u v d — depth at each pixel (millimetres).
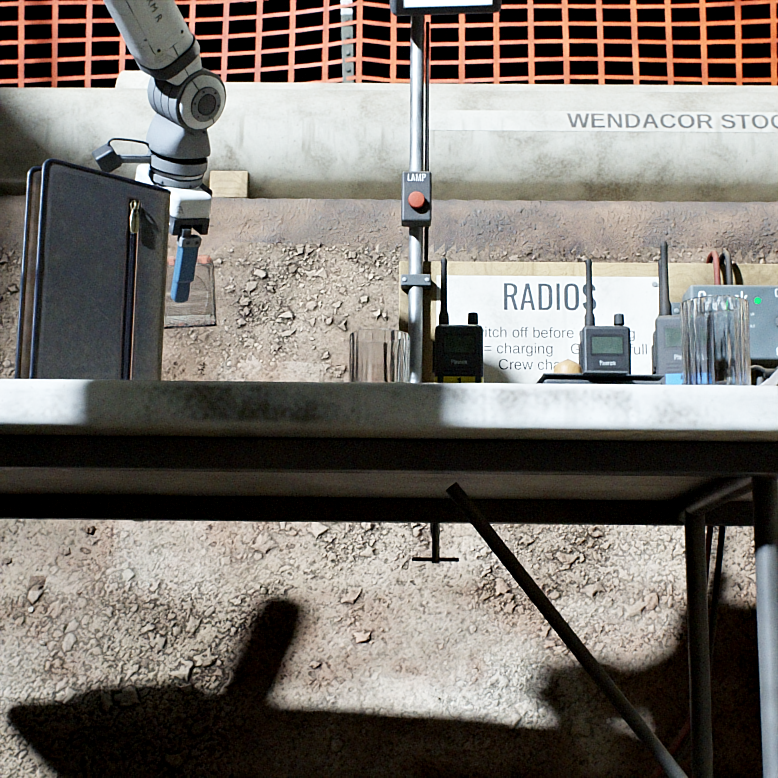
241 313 2502
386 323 2496
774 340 1772
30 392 1237
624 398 1231
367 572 2337
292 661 2223
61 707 2174
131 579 2316
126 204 1398
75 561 2353
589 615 2333
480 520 1509
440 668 2242
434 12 1860
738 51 4154
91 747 2139
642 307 1843
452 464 1270
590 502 1752
